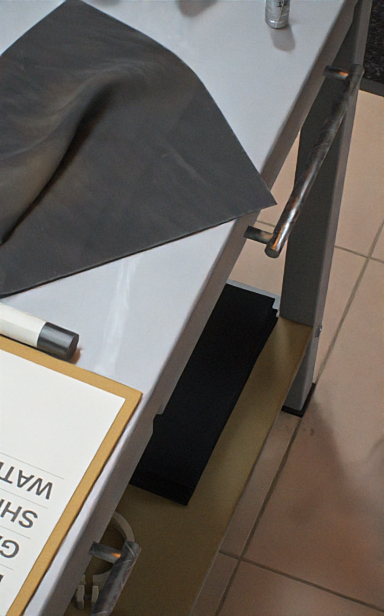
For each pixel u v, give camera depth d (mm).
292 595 1796
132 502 1644
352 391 1962
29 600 824
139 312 936
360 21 1380
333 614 1781
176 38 1073
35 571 830
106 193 987
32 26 1077
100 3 1093
